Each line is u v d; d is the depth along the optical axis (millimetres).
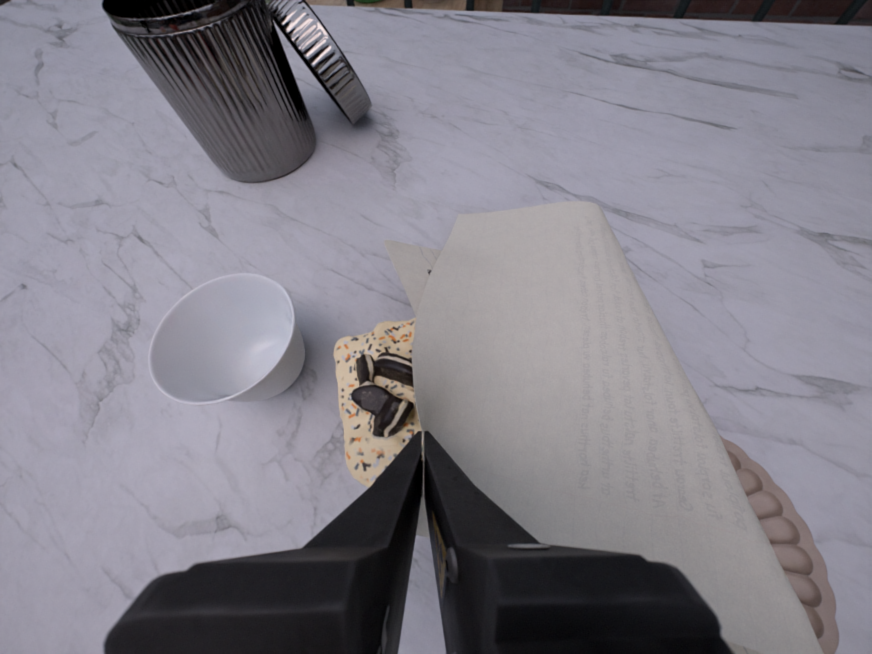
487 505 75
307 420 186
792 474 161
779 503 146
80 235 264
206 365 177
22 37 444
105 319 225
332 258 239
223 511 167
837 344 190
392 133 303
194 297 170
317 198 269
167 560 159
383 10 423
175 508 169
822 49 329
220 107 225
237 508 167
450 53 364
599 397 137
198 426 188
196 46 195
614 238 199
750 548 101
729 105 296
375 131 306
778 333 195
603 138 284
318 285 229
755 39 344
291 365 169
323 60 237
